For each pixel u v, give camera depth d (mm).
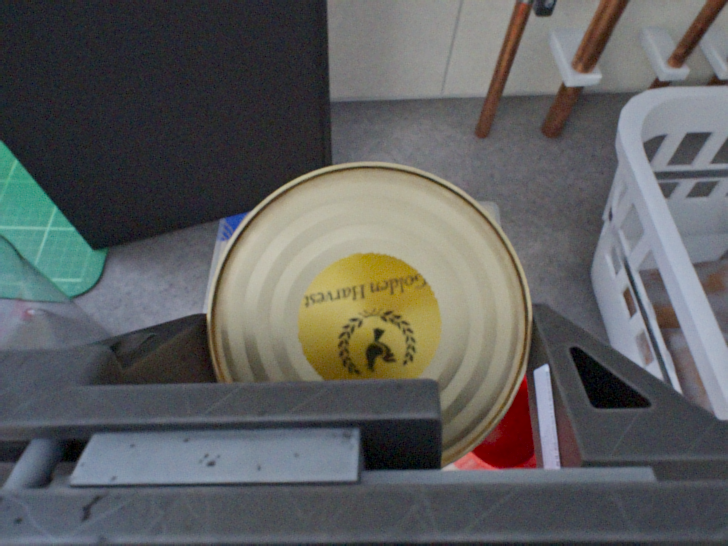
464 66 518
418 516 61
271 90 356
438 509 61
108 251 439
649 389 103
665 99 350
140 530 61
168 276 431
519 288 126
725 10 491
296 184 124
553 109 503
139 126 344
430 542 59
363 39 478
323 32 331
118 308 415
